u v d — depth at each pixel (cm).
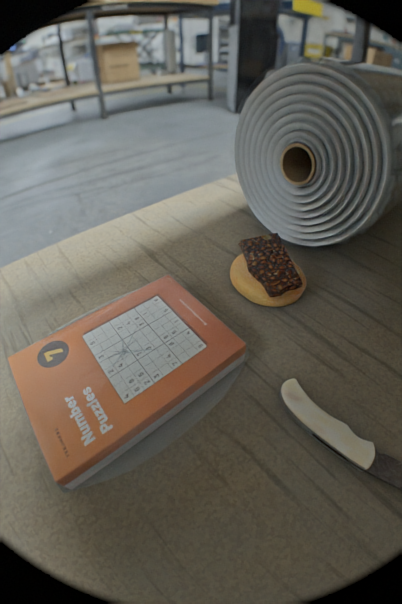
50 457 21.0
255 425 26.4
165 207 56.6
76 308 36.9
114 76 213.0
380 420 26.4
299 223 42.8
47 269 42.7
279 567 18.3
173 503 21.7
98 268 42.8
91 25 159.3
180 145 154.1
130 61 213.8
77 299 38.1
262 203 46.8
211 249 46.4
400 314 36.3
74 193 111.3
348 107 29.1
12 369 26.6
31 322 35.1
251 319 35.7
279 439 25.4
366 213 34.4
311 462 23.9
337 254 45.6
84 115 224.1
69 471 20.3
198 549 19.3
